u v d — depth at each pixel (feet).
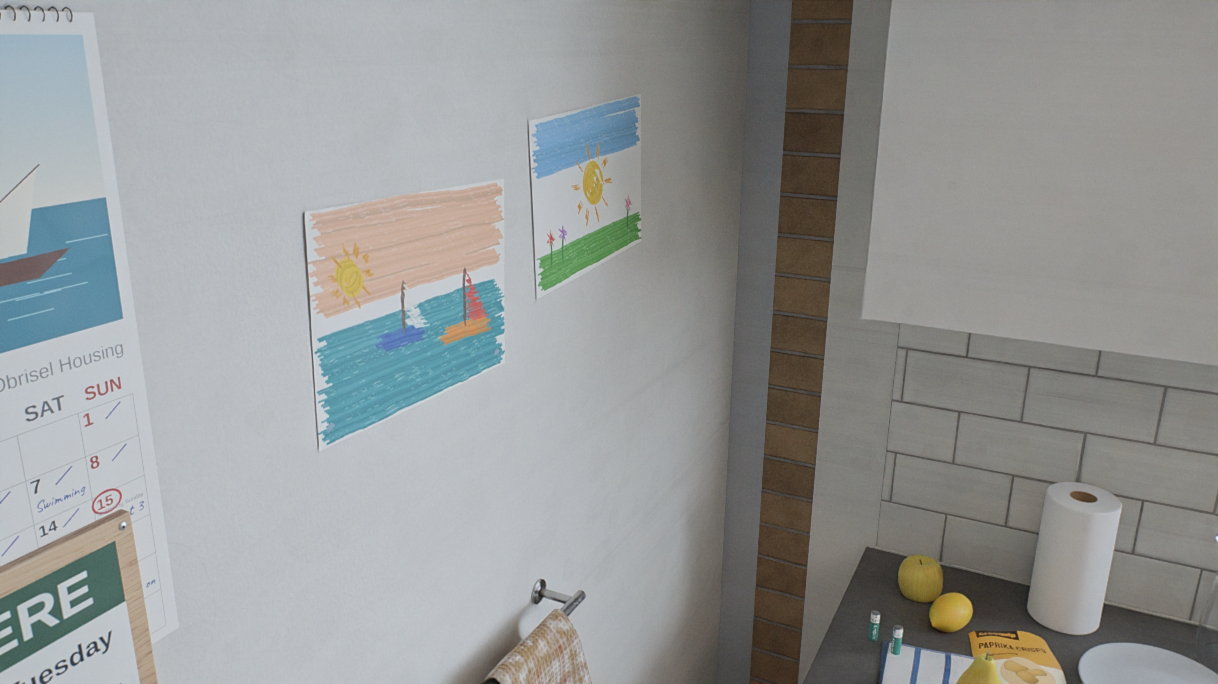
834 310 5.644
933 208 4.245
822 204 5.505
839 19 5.186
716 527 6.246
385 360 2.876
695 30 4.715
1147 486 5.085
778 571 6.305
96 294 1.971
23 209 1.805
